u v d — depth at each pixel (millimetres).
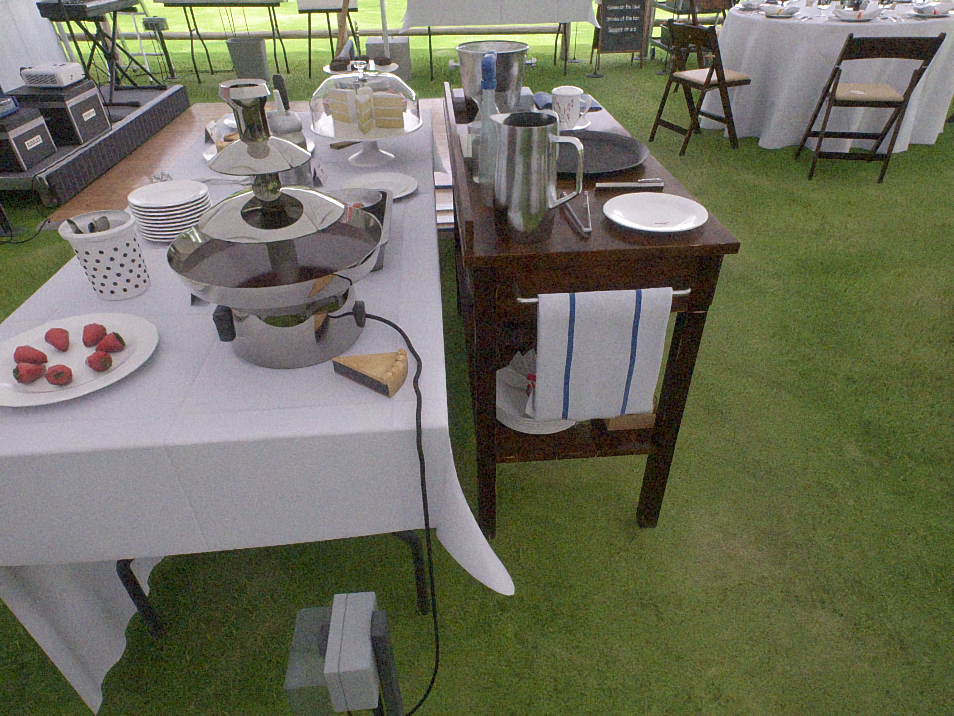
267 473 873
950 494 1727
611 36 6655
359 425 846
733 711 1262
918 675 1323
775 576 1513
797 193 3628
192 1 5945
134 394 911
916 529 1630
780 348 2320
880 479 1774
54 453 820
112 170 4103
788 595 1473
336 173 1728
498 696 1287
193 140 4678
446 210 2967
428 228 1404
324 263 937
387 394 891
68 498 869
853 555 1564
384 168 1760
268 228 844
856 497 1719
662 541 1601
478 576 947
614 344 1170
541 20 6182
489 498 1516
